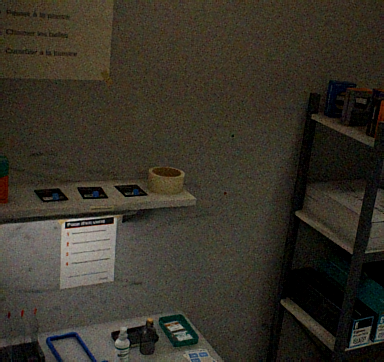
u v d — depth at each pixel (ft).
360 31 6.742
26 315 5.825
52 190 5.348
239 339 7.250
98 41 5.364
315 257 7.450
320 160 7.023
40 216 5.081
